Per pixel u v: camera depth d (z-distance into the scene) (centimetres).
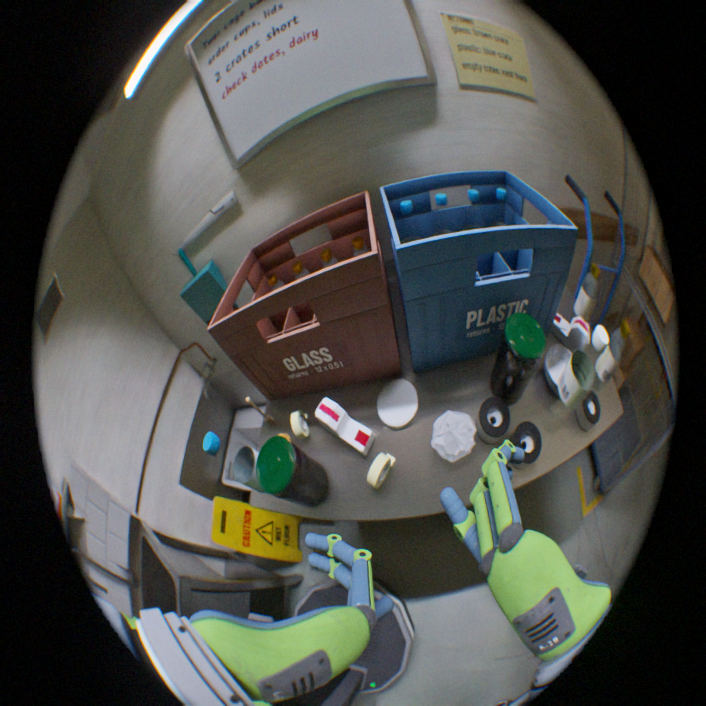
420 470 36.5
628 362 36.0
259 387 52.7
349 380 49.9
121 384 55.0
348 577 13.8
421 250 27.8
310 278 31.6
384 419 43.0
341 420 41.9
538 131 26.8
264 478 29.5
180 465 86.2
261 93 29.8
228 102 28.8
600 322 45.2
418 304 34.4
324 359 44.7
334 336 40.2
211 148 37.5
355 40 22.0
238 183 47.4
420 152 43.3
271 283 58.3
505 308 33.3
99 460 30.9
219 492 110.8
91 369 34.6
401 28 18.3
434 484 34.2
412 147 42.6
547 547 5.0
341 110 36.7
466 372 43.2
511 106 25.8
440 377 45.1
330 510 37.7
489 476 12.1
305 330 39.1
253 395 130.0
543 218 46.3
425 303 34.1
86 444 24.1
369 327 38.6
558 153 27.6
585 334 26.7
